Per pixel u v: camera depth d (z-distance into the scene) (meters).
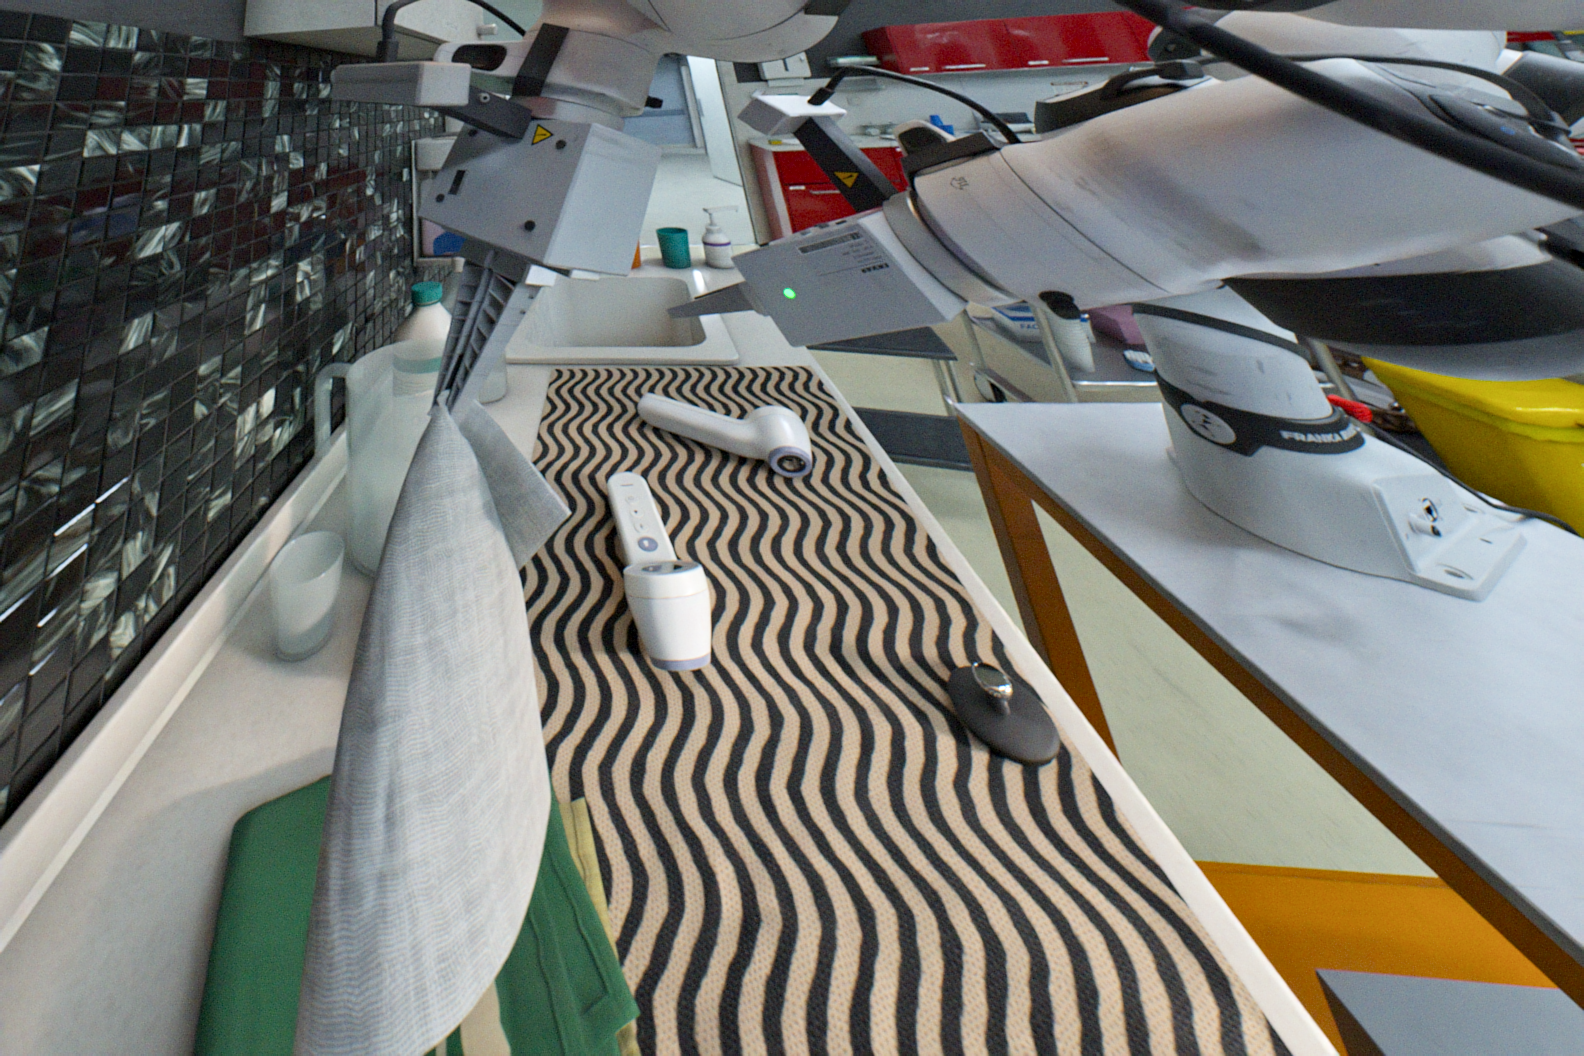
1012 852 0.242
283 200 0.523
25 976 0.222
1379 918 0.512
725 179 5.805
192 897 0.242
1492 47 0.325
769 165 3.106
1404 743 0.337
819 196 2.901
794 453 0.479
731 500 0.458
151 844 0.260
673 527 0.433
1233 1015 0.198
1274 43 0.359
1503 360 0.199
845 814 0.258
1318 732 0.352
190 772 0.288
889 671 0.319
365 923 0.147
